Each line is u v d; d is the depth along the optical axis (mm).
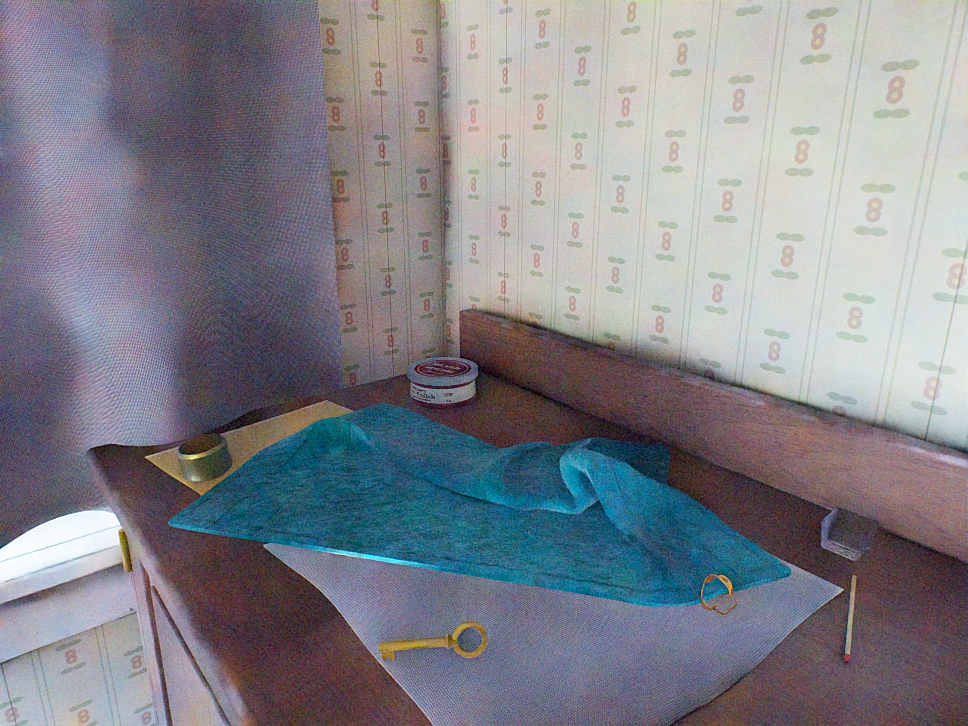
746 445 642
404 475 648
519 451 619
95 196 644
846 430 566
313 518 573
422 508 587
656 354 759
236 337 786
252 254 790
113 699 883
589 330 833
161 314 694
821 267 600
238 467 671
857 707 388
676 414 699
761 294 648
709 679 405
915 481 532
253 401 821
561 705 387
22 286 685
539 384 858
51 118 627
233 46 729
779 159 611
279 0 744
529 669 413
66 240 667
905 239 545
